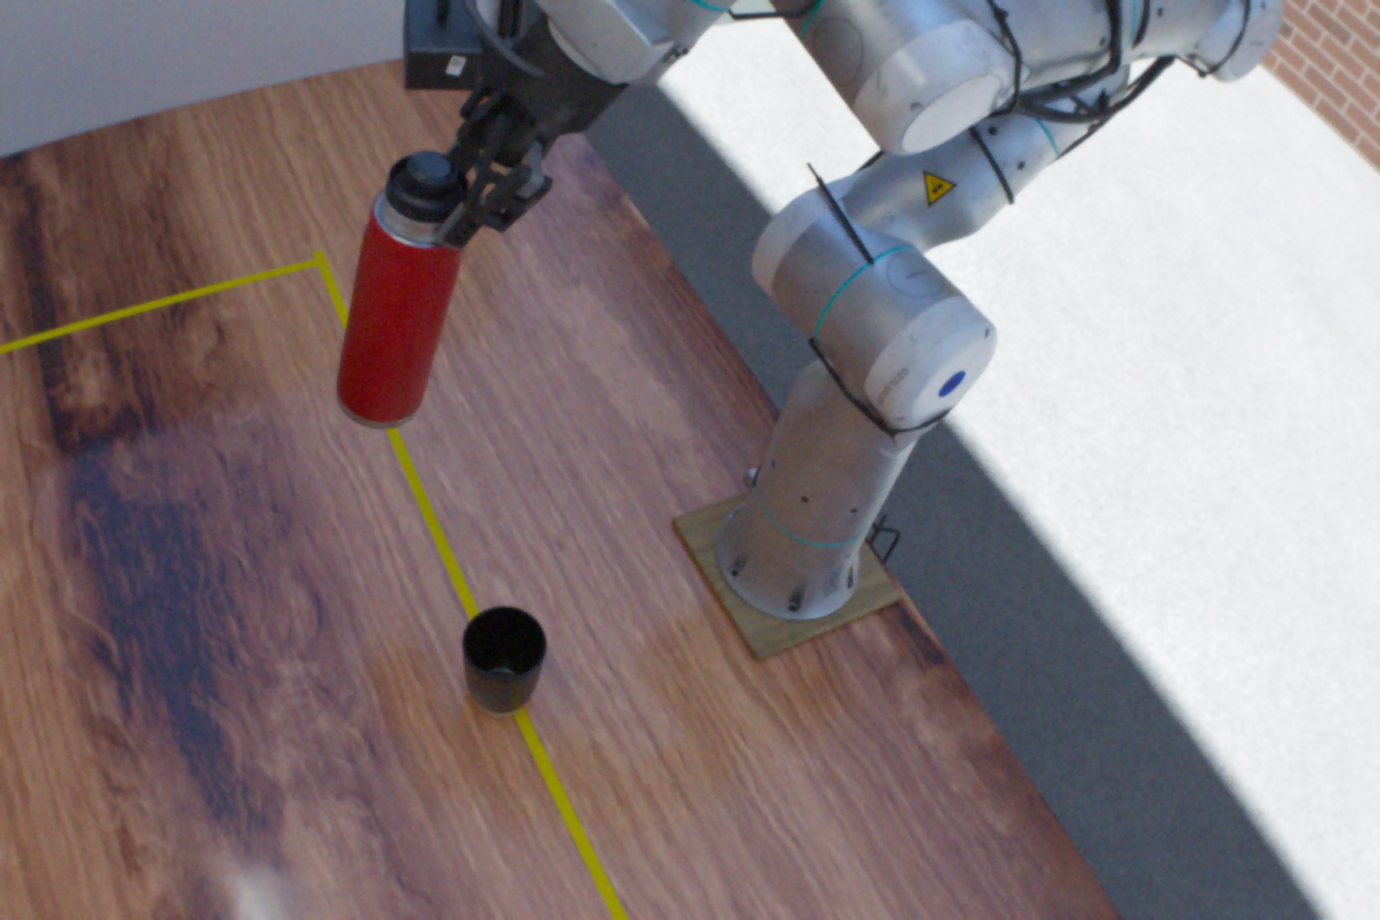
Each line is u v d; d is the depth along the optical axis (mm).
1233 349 2893
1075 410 2632
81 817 945
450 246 792
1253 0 815
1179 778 2089
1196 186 3341
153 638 1067
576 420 1324
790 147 3035
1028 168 929
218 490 1182
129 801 966
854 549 1155
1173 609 2333
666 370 1394
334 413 1270
